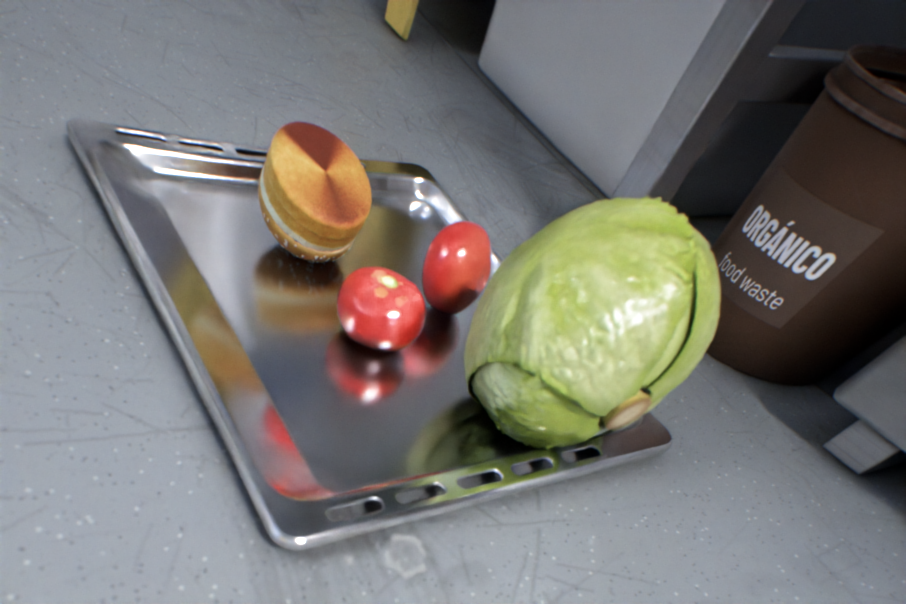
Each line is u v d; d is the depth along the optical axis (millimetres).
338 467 399
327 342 482
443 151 787
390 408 454
